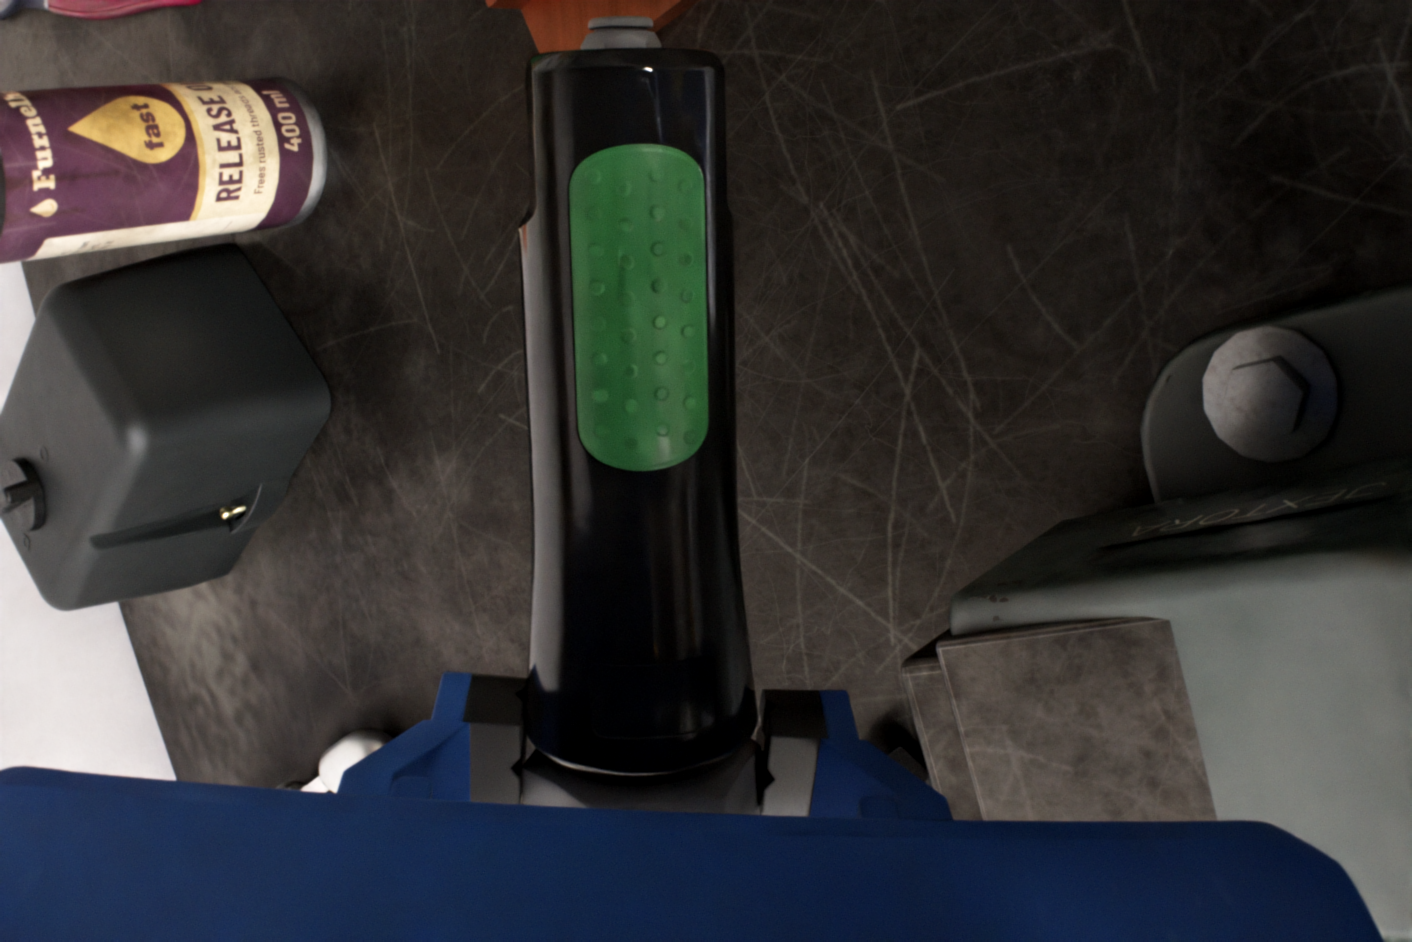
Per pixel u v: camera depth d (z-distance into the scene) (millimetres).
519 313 508
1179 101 345
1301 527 269
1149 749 282
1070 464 387
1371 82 313
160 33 615
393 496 576
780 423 446
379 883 165
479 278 517
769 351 443
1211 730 272
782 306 436
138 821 171
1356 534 248
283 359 580
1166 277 358
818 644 456
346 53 537
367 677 617
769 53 418
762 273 438
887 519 429
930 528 420
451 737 210
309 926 157
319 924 157
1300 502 290
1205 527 296
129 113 488
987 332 394
